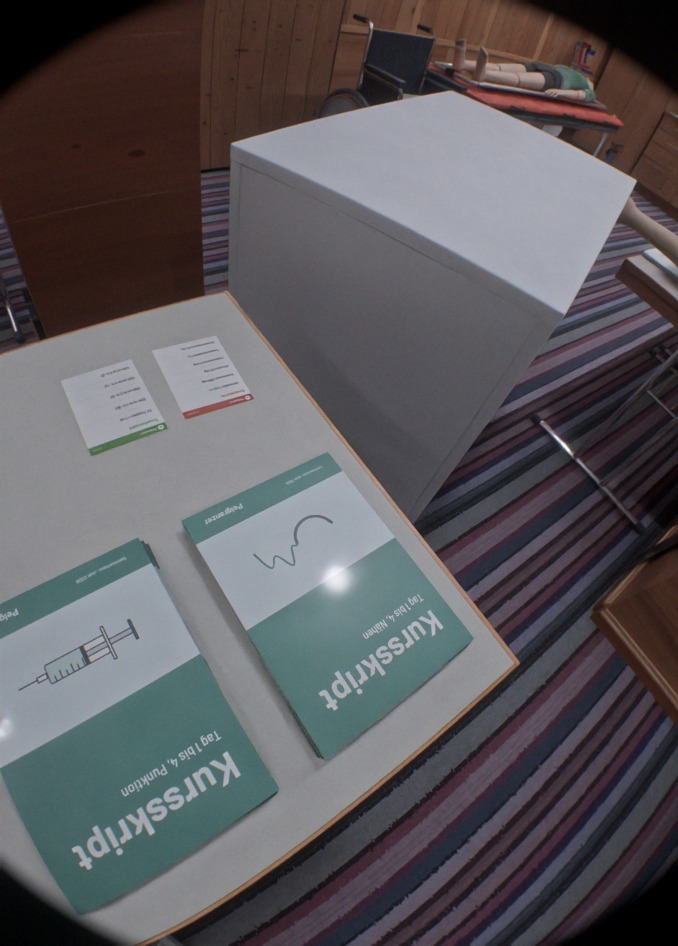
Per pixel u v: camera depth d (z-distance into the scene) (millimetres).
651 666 1266
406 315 750
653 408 2092
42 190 844
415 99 1074
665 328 2583
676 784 1151
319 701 436
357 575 516
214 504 556
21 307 1659
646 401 2110
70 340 655
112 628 434
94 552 495
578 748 1173
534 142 1074
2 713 371
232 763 392
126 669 417
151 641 436
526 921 911
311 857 936
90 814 346
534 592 1417
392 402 903
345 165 731
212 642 469
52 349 639
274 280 863
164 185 996
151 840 345
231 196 783
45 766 357
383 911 894
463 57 2542
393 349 813
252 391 667
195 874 355
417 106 1036
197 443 599
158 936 317
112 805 354
